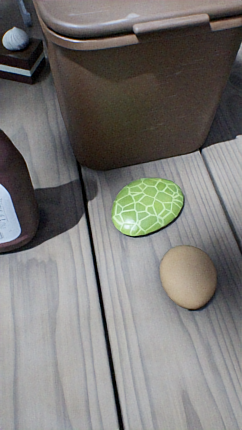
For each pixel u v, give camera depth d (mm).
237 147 566
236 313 428
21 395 378
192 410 374
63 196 511
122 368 393
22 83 635
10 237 435
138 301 432
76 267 454
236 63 676
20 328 413
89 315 422
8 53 606
